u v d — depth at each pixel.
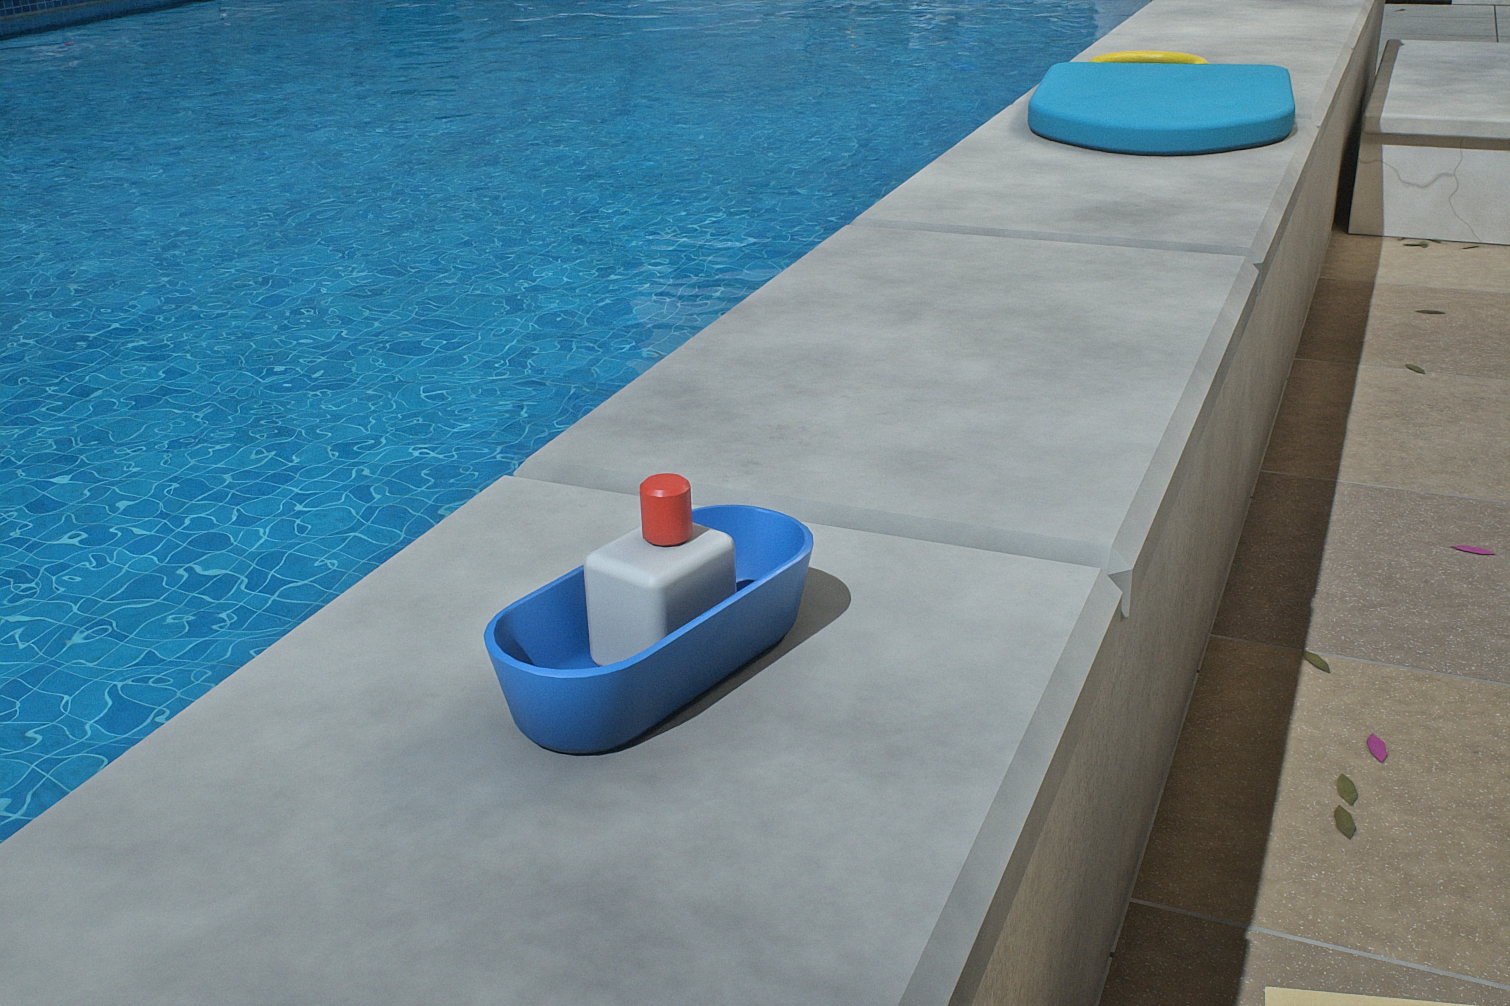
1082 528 0.792
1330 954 1.188
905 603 0.725
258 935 0.526
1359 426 2.142
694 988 0.496
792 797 0.589
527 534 0.806
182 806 0.595
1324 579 1.740
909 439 0.907
